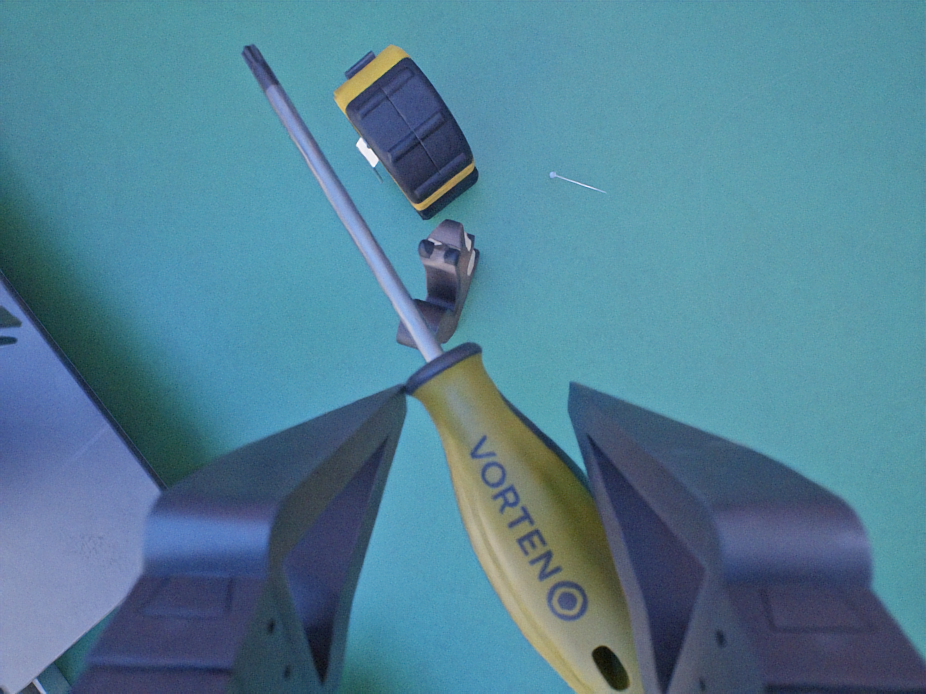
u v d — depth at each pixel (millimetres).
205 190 321
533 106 296
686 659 79
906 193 271
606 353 290
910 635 270
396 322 305
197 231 321
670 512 81
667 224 286
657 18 287
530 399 295
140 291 326
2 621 285
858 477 273
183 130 323
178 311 323
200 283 321
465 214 300
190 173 322
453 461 134
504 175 298
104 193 330
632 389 288
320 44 312
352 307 309
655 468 86
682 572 100
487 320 298
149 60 326
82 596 279
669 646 93
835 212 275
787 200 278
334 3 311
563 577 118
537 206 295
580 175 292
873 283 273
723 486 75
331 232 310
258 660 68
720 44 283
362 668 307
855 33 274
